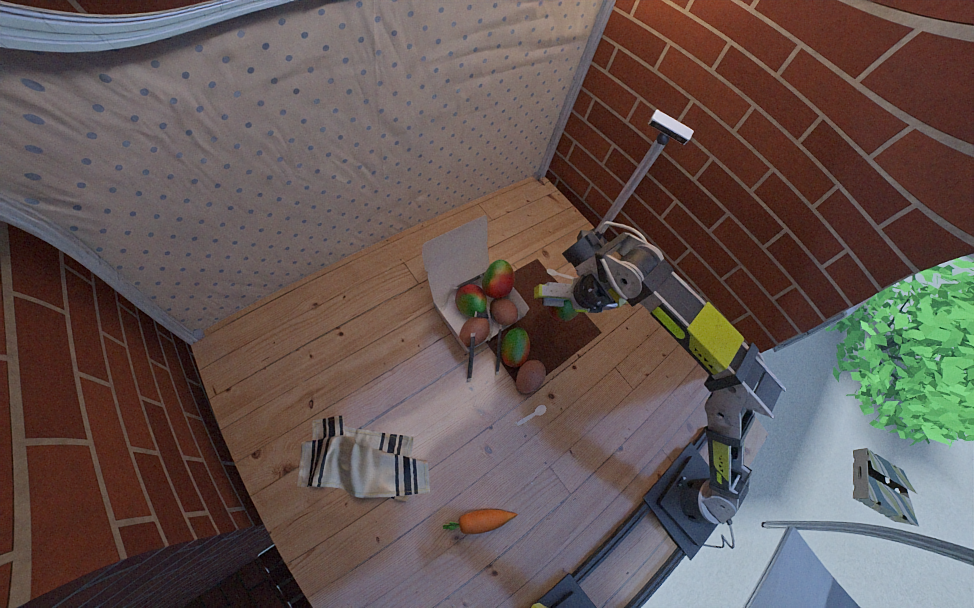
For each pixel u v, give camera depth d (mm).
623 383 816
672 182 806
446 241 702
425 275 858
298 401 672
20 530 225
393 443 670
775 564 1198
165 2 452
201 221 501
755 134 591
